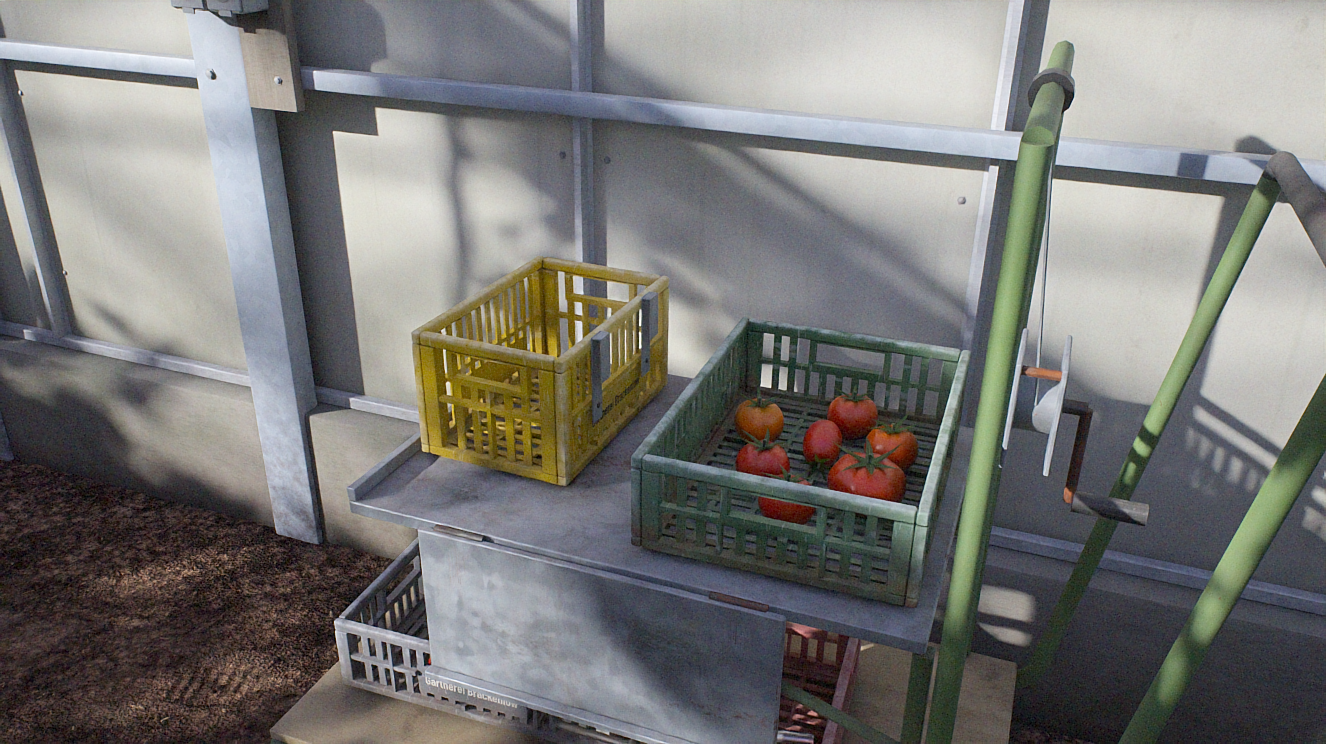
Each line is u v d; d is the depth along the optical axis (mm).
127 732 1689
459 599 1171
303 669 1831
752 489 1024
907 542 988
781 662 1045
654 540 1093
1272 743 1594
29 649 1864
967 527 895
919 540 983
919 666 1002
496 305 1357
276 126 1852
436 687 1398
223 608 1973
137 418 2238
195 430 2187
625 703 1143
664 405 1420
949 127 1433
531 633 1152
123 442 2287
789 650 1496
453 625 1192
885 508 982
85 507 2280
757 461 1171
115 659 1845
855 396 1299
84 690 1775
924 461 1267
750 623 1036
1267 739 1595
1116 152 1352
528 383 1175
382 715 1410
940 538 1144
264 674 1819
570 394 1173
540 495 1209
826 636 1465
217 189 1884
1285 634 1518
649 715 1138
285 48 1714
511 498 1203
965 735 1395
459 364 1303
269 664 1838
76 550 2132
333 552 2146
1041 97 868
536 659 1166
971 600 924
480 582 1149
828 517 1162
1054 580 1618
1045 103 834
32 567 2077
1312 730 1563
